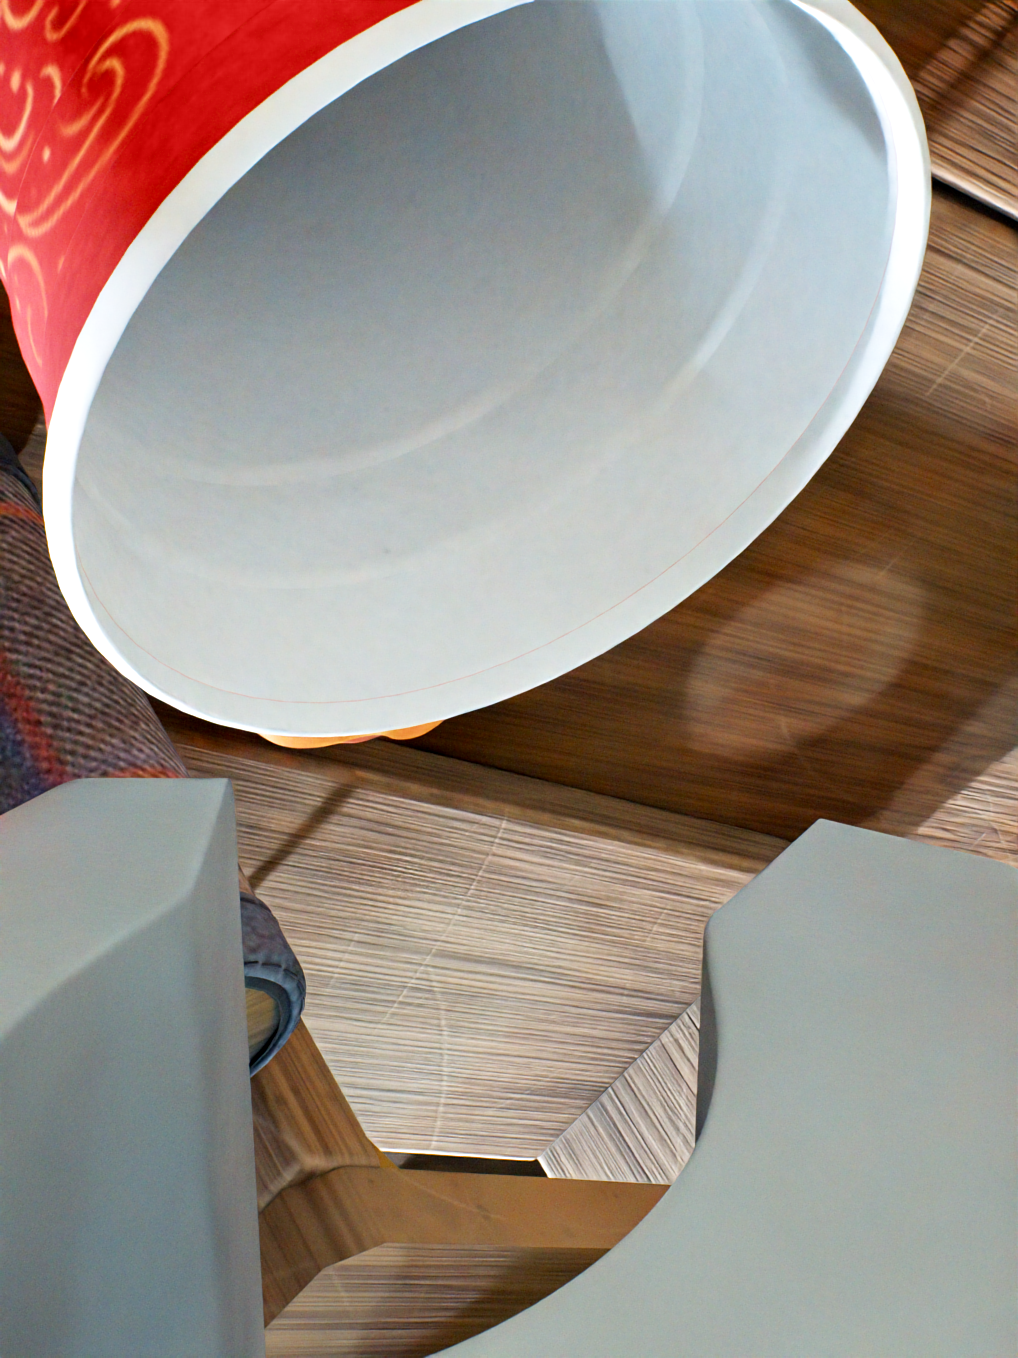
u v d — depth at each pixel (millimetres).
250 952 287
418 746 446
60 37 209
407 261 265
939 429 453
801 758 512
